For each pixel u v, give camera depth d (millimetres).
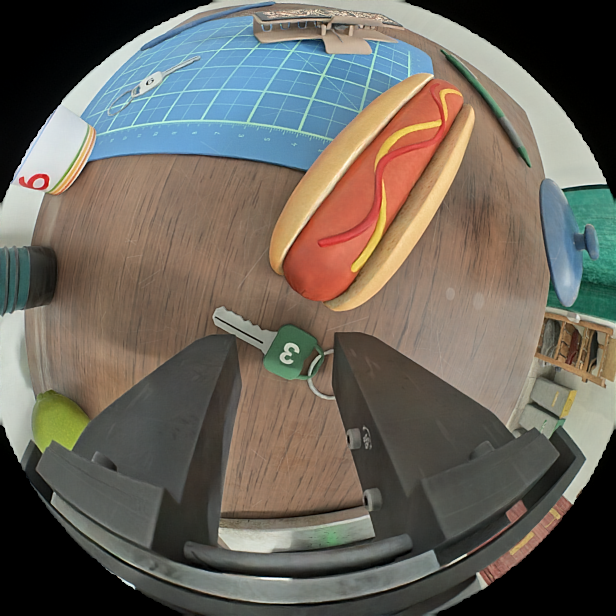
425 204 72
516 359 128
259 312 105
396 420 51
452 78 92
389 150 68
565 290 74
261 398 110
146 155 86
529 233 116
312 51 81
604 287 384
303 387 112
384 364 75
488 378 126
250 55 77
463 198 107
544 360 887
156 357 102
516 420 1211
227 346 84
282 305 105
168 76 72
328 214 71
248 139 90
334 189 74
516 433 1172
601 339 587
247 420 111
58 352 92
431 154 73
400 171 69
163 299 99
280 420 113
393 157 67
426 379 66
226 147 89
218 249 99
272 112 88
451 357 119
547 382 1043
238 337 103
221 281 101
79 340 95
